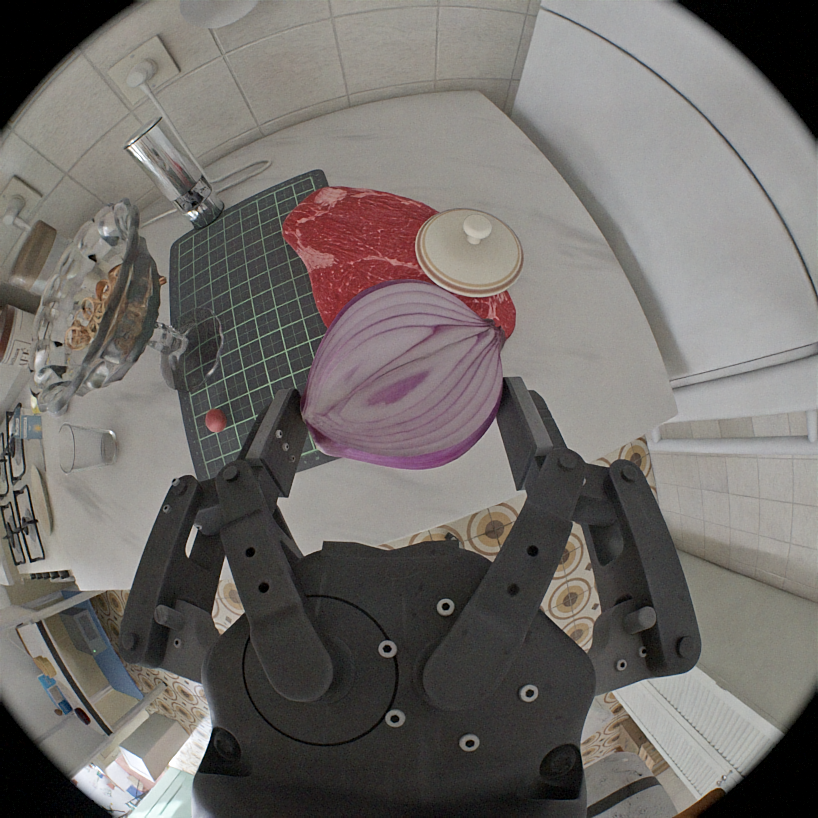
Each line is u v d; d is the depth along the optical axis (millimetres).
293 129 304
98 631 877
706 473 757
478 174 286
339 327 90
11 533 312
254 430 98
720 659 333
